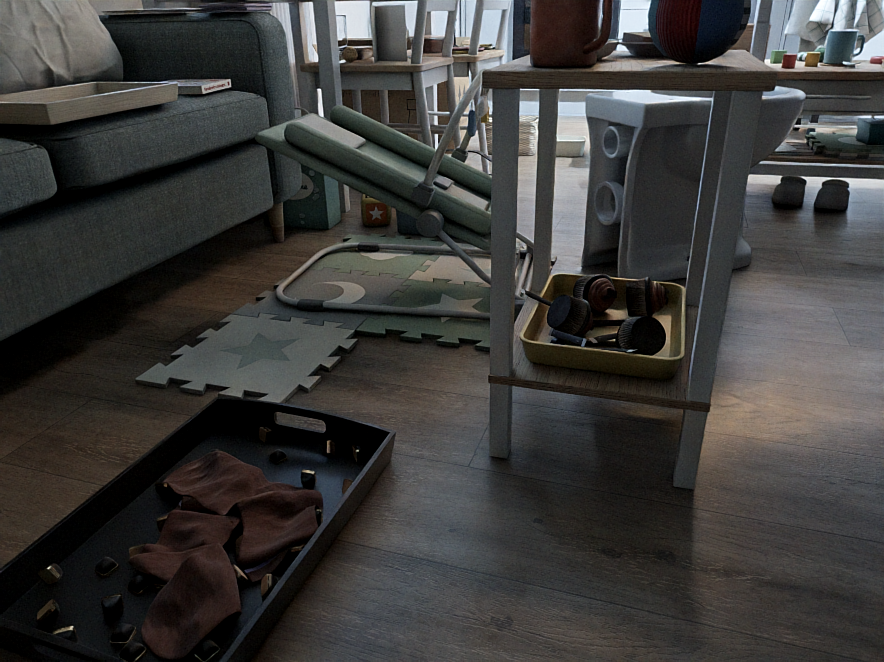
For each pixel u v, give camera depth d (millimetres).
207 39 1689
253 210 1731
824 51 2191
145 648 699
